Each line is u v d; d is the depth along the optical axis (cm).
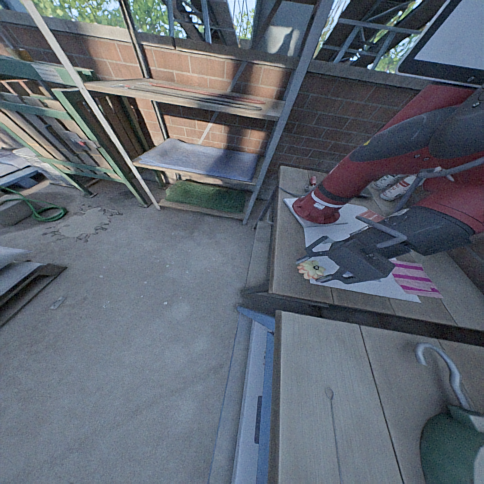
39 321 86.1
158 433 65.5
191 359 82.4
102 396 70.5
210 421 69.1
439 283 44.2
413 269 46.0
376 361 25.6
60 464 58.3
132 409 69.0
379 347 27.0
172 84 89.1
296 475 17.6
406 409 22.2
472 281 46.1
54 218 132.7
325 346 26.2
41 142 100.7
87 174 125.2
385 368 25.1
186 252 126.0
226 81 91.0
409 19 312.0
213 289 108.4
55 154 109.0
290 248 46.7
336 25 357.0
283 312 29.1
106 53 88.4
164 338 87.1
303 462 18.2
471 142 11.9
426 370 25.5
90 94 67.7
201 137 125.7
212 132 120.5
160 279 109.0
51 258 110.5
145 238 130.7
